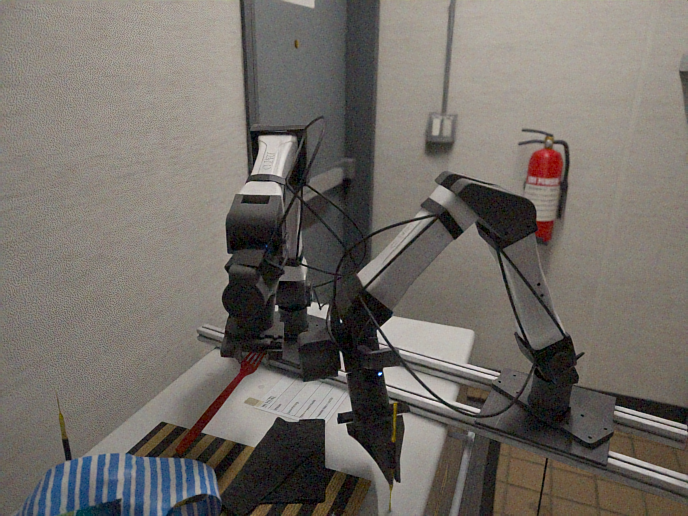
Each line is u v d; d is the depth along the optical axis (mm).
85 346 939
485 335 2481
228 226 731
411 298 2555
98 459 676
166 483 676
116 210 965
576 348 2350
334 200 2308
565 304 2307
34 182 803
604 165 2086
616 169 2076
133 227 1011
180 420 933
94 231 923
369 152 2316
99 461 673
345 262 2512
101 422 1002
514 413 905
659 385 2276
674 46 1894
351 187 2383
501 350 2476
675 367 2231
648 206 2078
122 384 1041
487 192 713
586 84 2022
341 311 763
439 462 870
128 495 648
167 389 1020
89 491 645
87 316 934
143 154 1011
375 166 2412
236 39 1252
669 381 2257
